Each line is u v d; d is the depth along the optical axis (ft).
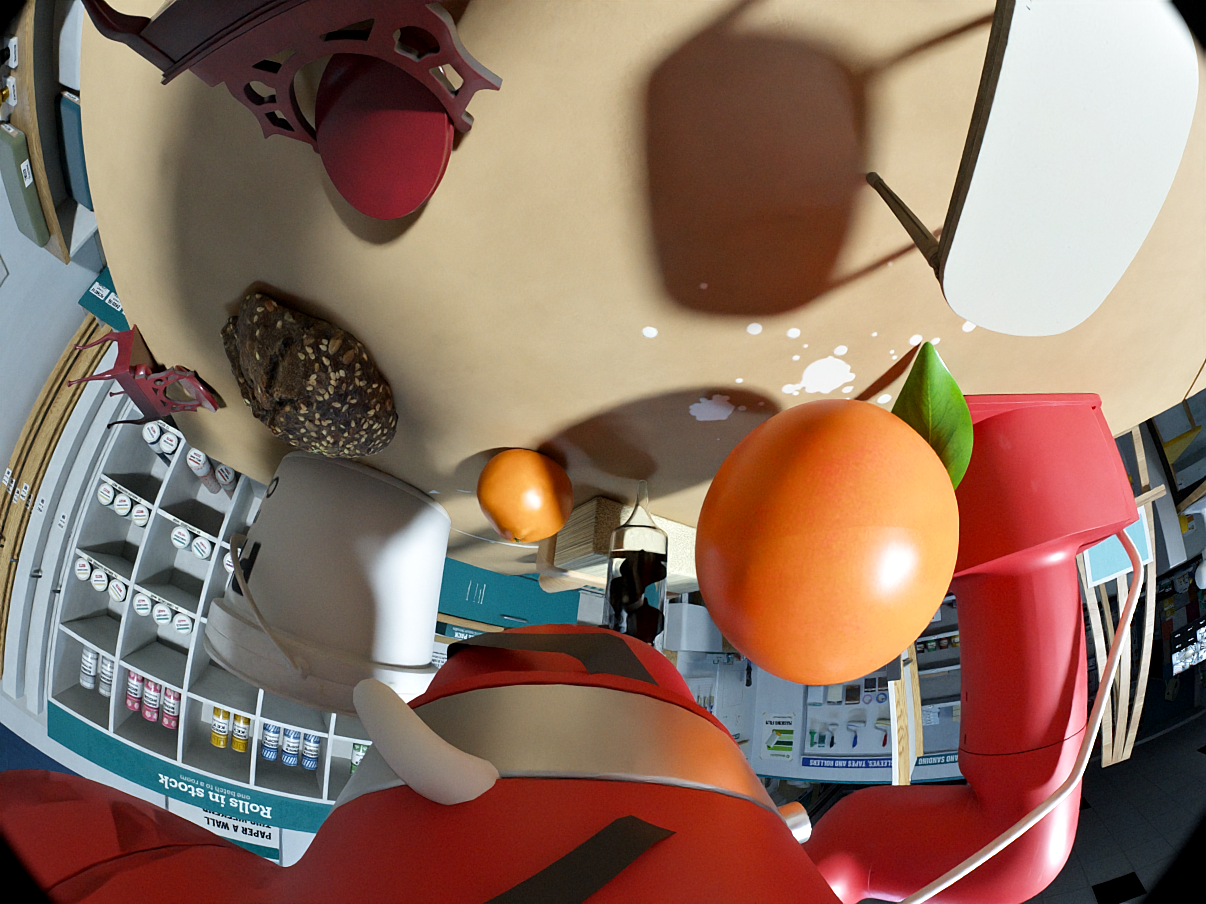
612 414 0.639
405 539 0.989
